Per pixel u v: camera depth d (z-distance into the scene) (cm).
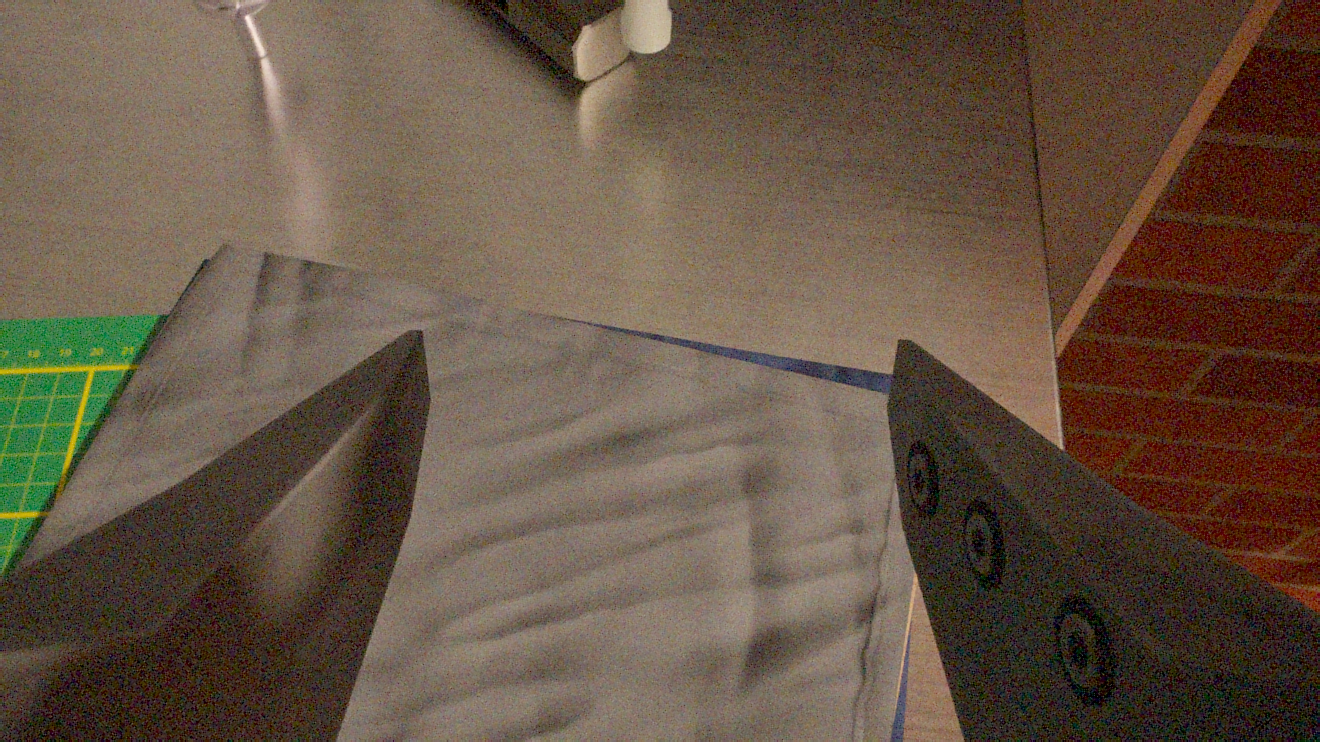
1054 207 65.1
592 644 30.0
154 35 42.8
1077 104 58.0
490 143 40.1
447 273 37.0
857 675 29.6
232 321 35.0
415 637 30.0
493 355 34.9
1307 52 53.5
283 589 9.1
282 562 9.0
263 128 40.3
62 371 34.3
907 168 39.8
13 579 7.8
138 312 35.9
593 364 34.8
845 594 30.8
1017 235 38.3
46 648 6.2
